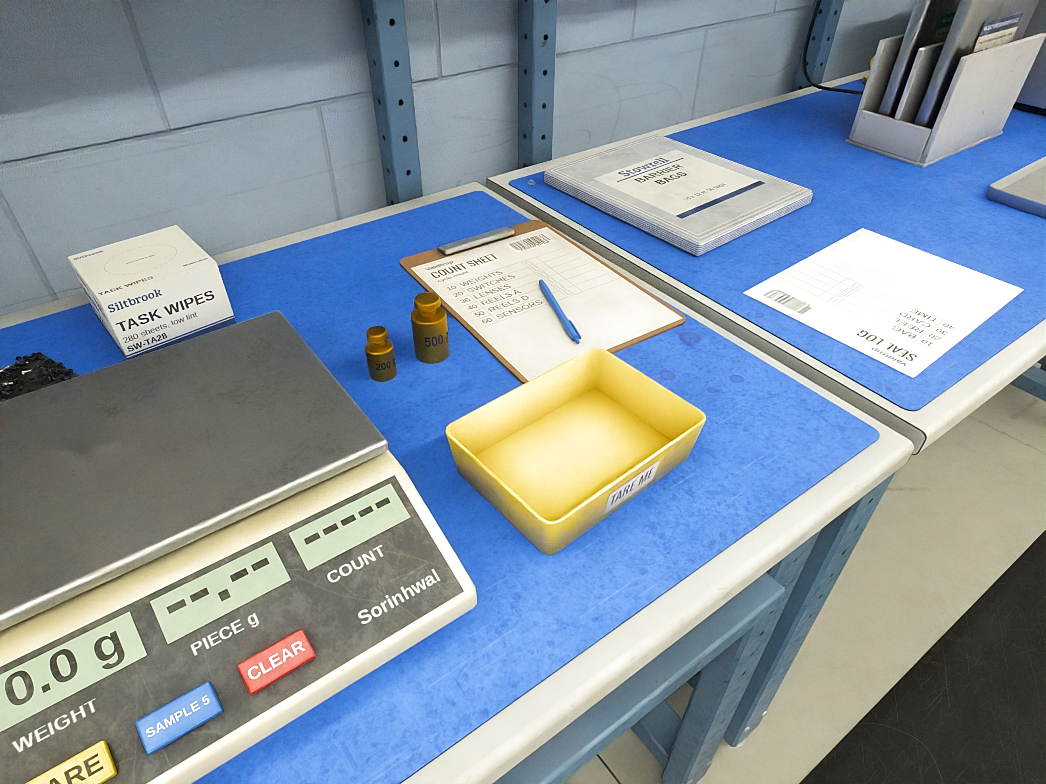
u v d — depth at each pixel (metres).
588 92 1.221
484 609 0.493
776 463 0.606
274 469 0.466
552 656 0.465
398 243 0.925
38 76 0.751
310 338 0.754
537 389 0.626
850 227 0.962
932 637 1.424
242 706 0.398
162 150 0.863
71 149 0.805
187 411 0.512
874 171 1.119
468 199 1.035
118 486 0.454
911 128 1.120
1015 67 1.138
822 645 1.410
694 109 1.411
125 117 0.820
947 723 1.278
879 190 1.060
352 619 0.437
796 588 0.910
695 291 0.834
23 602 0.386
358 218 0.989
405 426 0.643
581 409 0.656
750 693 1.100
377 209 1.012
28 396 0.526
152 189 0.880
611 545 0.537
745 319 0.786
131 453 0.478
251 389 0.533
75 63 0.764
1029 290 0.832
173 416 0.508
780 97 1.431
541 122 1.112
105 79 0.788
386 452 0.512
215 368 0.553
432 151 1.096
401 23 0.890
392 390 0.684
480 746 0.421
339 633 0.431
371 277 0.856
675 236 0.904
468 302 0.804
